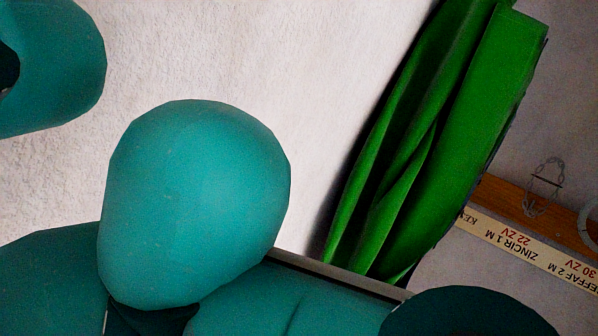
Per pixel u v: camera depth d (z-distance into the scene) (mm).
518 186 1452
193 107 53
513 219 1428
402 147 750
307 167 618
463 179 740
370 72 667
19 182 247
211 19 322
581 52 1424
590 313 1350
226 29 341
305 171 619
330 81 554
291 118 506
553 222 1389
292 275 54
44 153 253
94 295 57
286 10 400
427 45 776
